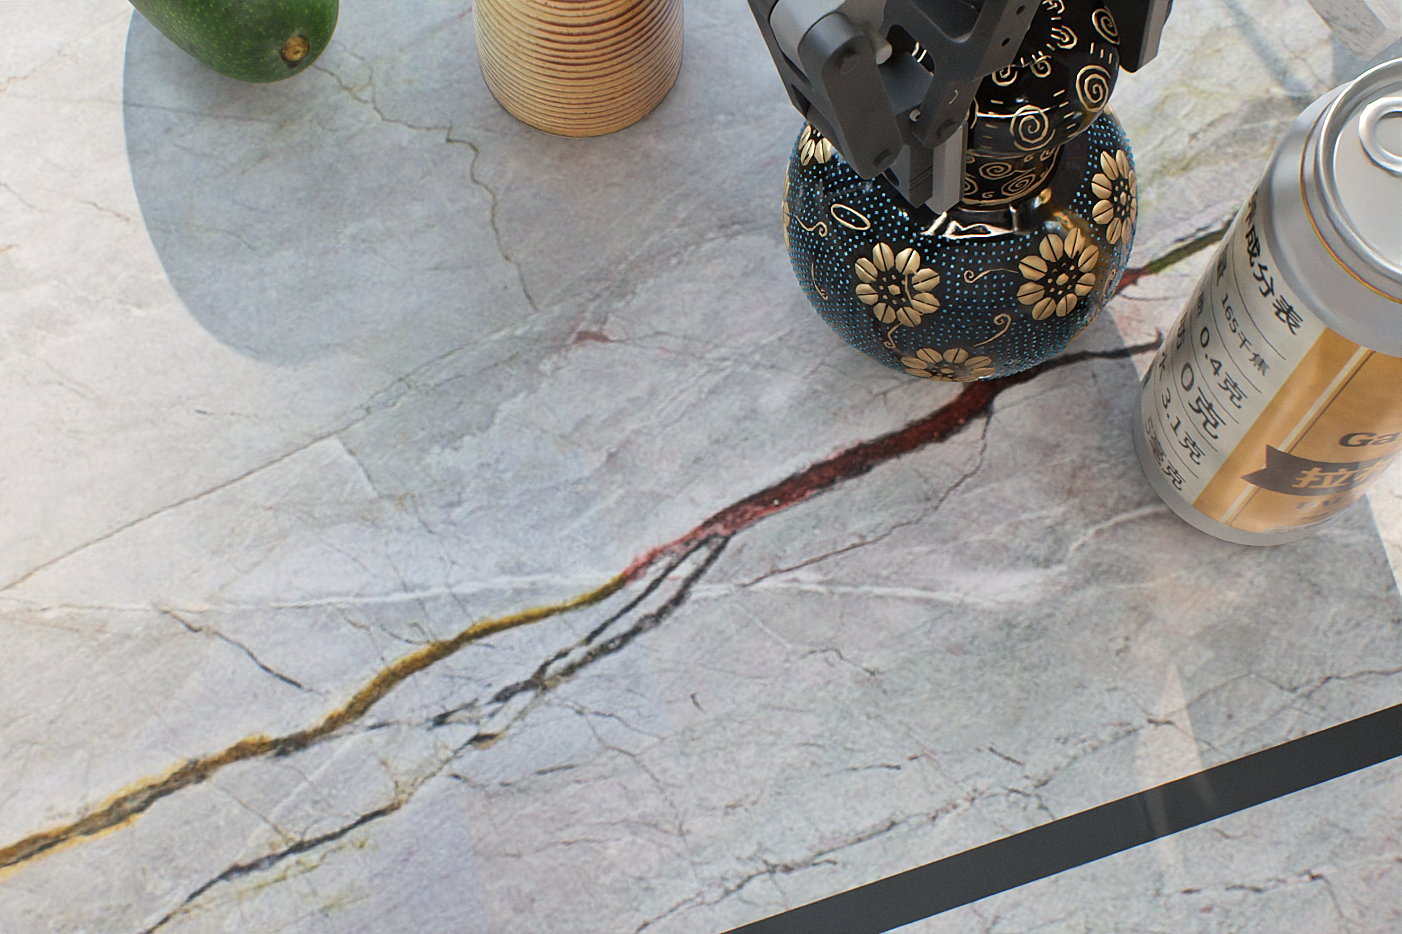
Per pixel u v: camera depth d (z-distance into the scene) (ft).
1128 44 1.649
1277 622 1.869
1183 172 2.023
